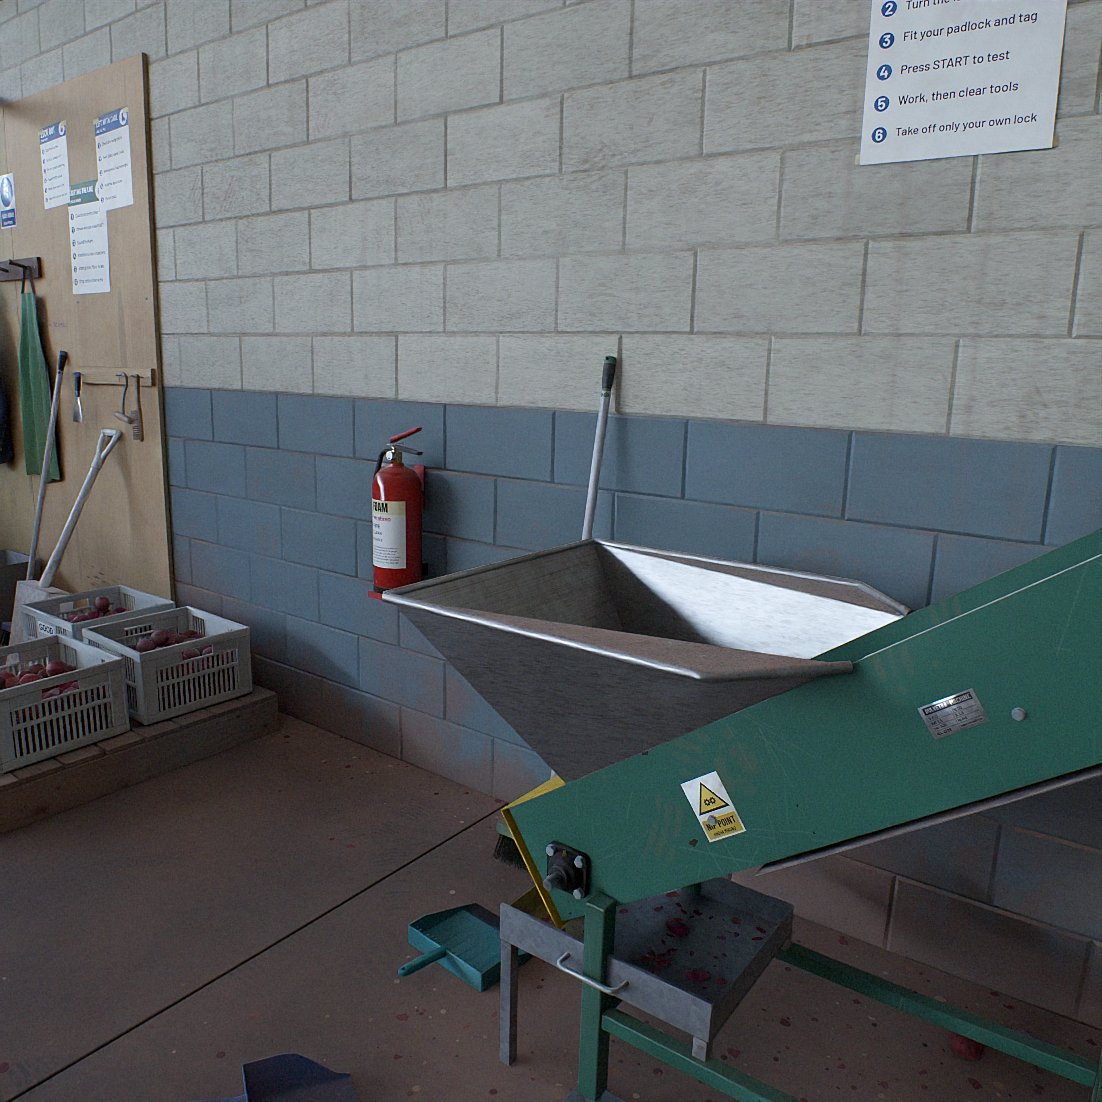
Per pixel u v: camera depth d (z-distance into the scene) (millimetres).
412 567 2584
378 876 2254
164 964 1889
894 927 1983
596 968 1454
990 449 1721
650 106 2039
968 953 1891
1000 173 1636
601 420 2189
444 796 2686
